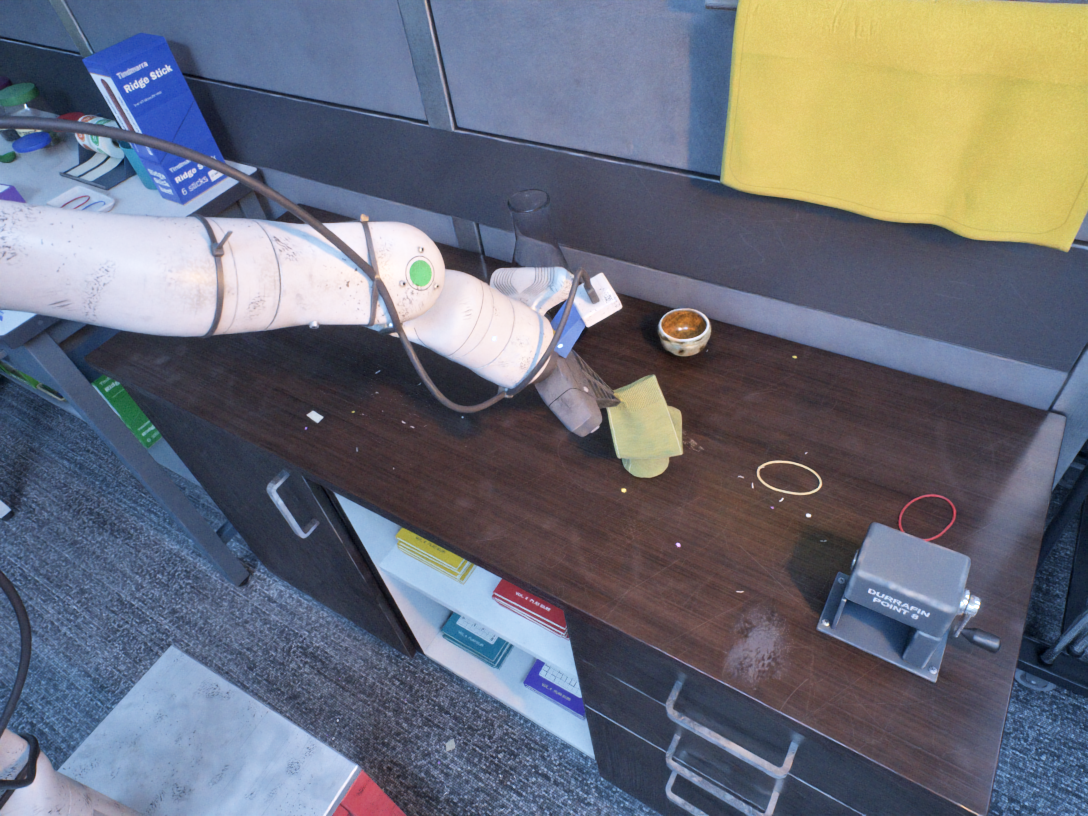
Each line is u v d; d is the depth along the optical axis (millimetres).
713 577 768
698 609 746
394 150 1173
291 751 795
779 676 690
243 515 1422
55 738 1575
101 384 1708
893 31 627
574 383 653
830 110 702
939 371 912
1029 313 799
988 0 594
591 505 850
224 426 1017
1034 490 794
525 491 875
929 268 824
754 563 773
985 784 612
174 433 1266
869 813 764
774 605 739
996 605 713
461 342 564
